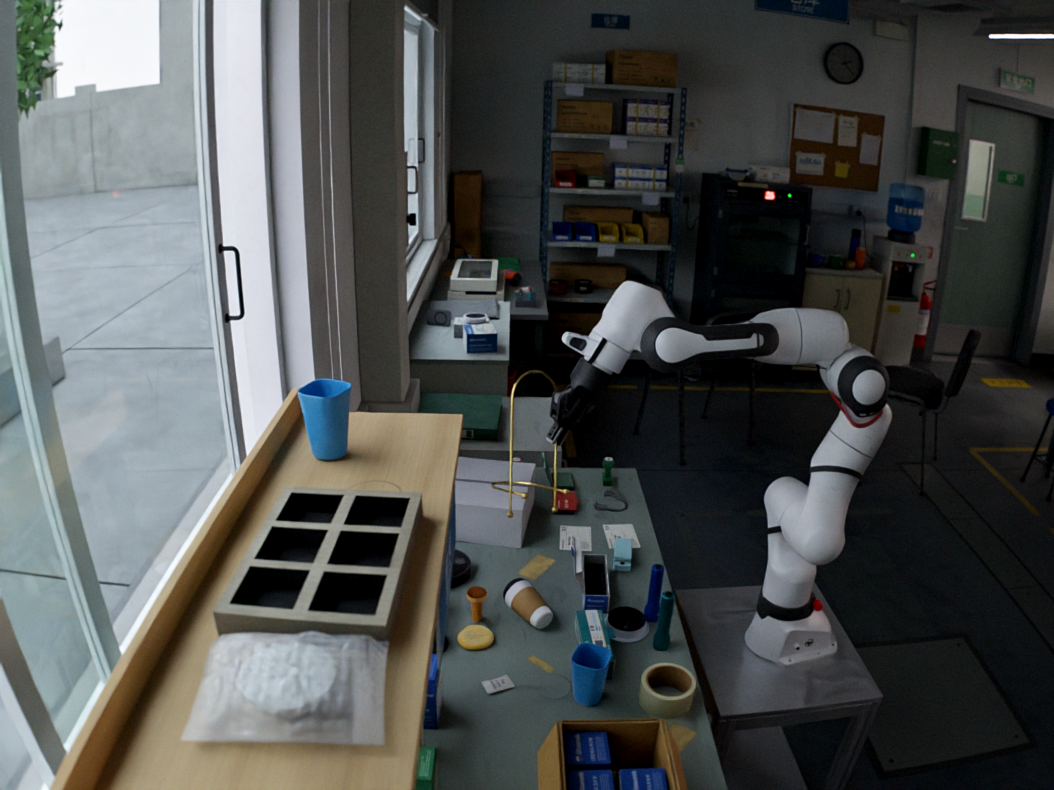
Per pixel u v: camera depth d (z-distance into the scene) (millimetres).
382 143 1855
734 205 4617
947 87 4769
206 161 1136
